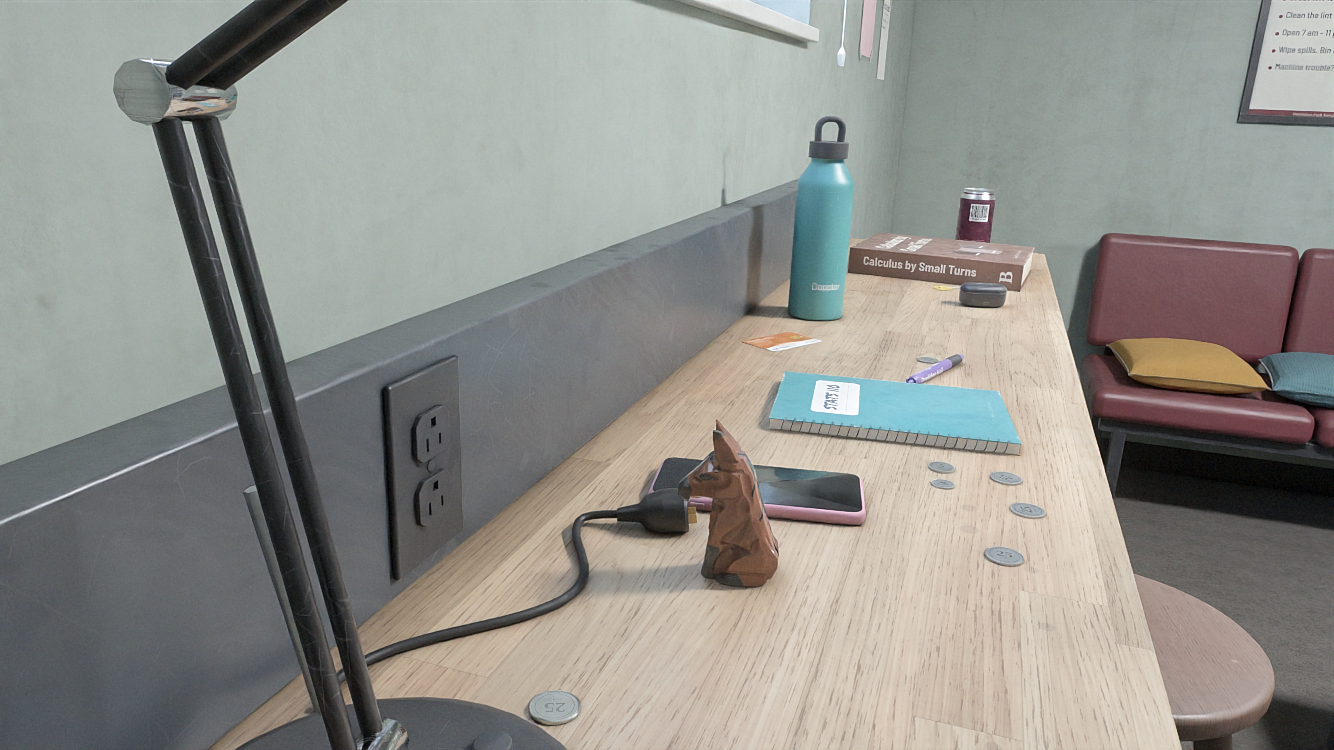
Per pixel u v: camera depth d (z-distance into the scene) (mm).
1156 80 3101
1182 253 3092
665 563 581
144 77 258
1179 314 3121
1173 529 2957
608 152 851
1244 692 950
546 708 438
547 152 736
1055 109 3221
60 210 356
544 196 741
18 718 317
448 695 448
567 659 480
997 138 3304
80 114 359
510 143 678
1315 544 2891
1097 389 2861
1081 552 617
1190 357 2821
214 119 283
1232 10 2983
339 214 509
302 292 489
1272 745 1961
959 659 493
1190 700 935
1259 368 3228
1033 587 570
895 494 696
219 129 285
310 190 485
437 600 530
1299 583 2646
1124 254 3147
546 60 714
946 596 555
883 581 570
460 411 570
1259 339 3058
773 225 1340
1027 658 496
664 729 430
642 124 923
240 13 253
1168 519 3028
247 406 287
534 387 664
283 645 442
